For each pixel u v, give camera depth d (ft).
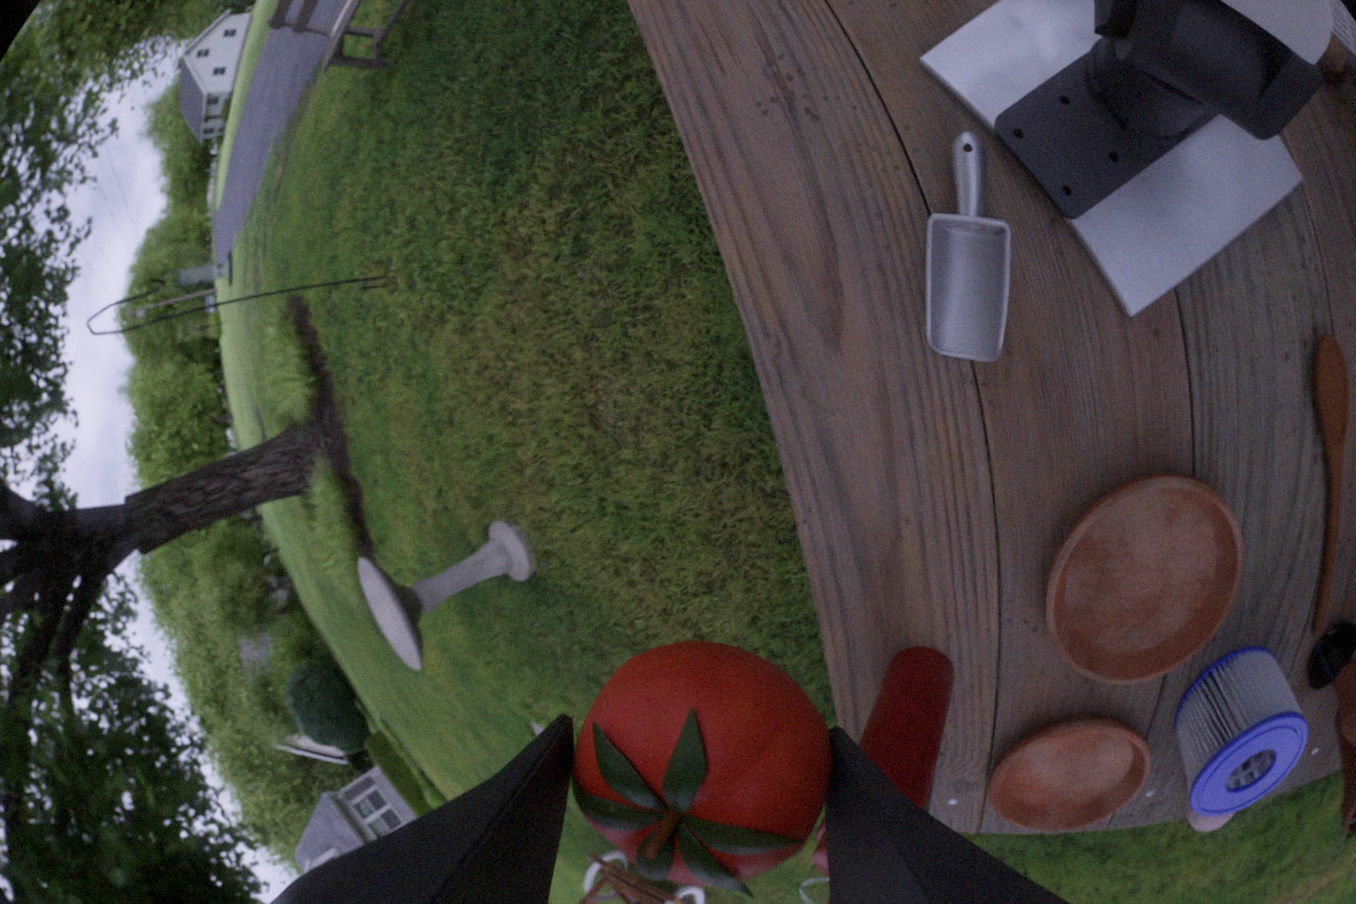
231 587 51.291
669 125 3.206
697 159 0.927
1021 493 0.780
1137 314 0.544
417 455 7.722
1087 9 0.314
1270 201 0.240
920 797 0.633
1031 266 0.643
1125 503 0.634
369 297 7.198
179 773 7.482
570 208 4.110
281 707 45.632
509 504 6.120
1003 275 0.638
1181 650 0.559
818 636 3.984
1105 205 0.493
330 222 8.133
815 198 0.826
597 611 5.861
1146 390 0.573
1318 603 0.303
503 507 6.386
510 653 7.855
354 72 6.063
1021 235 0.633
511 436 5.616
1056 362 0.672
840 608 1.098
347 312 8.235
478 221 4.828
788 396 1.009
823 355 0.935
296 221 10.056
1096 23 0.228
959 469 0.844
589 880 8.147
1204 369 0.479
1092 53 0.341
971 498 0.845
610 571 5.385
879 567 1.008
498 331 5.116
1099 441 0.658
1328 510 0.284
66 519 4.622
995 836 3.421
